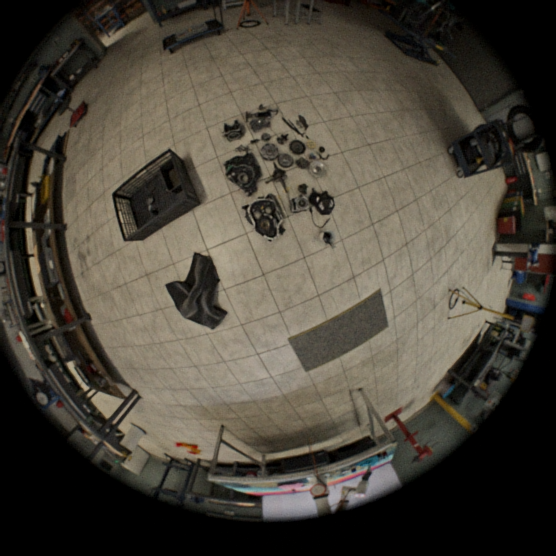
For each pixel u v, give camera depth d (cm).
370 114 117.0
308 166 115.0
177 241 113.2
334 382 108.3
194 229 113.5
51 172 94.3
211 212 113.9
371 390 107.0
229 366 109.5
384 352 109.1
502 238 102.3
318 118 116.5
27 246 112.7
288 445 103.0
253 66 119.0
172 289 111.5
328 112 116.8
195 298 101.5
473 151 94.8
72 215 114.3
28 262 111.5
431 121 117.8
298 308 111.4
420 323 109.8
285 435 104.5
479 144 66.1
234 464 91.8
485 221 113.4
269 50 120.2
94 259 112.6
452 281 111.0
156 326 110.6
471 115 121.1
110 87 120.8
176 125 116.6
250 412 106.9
